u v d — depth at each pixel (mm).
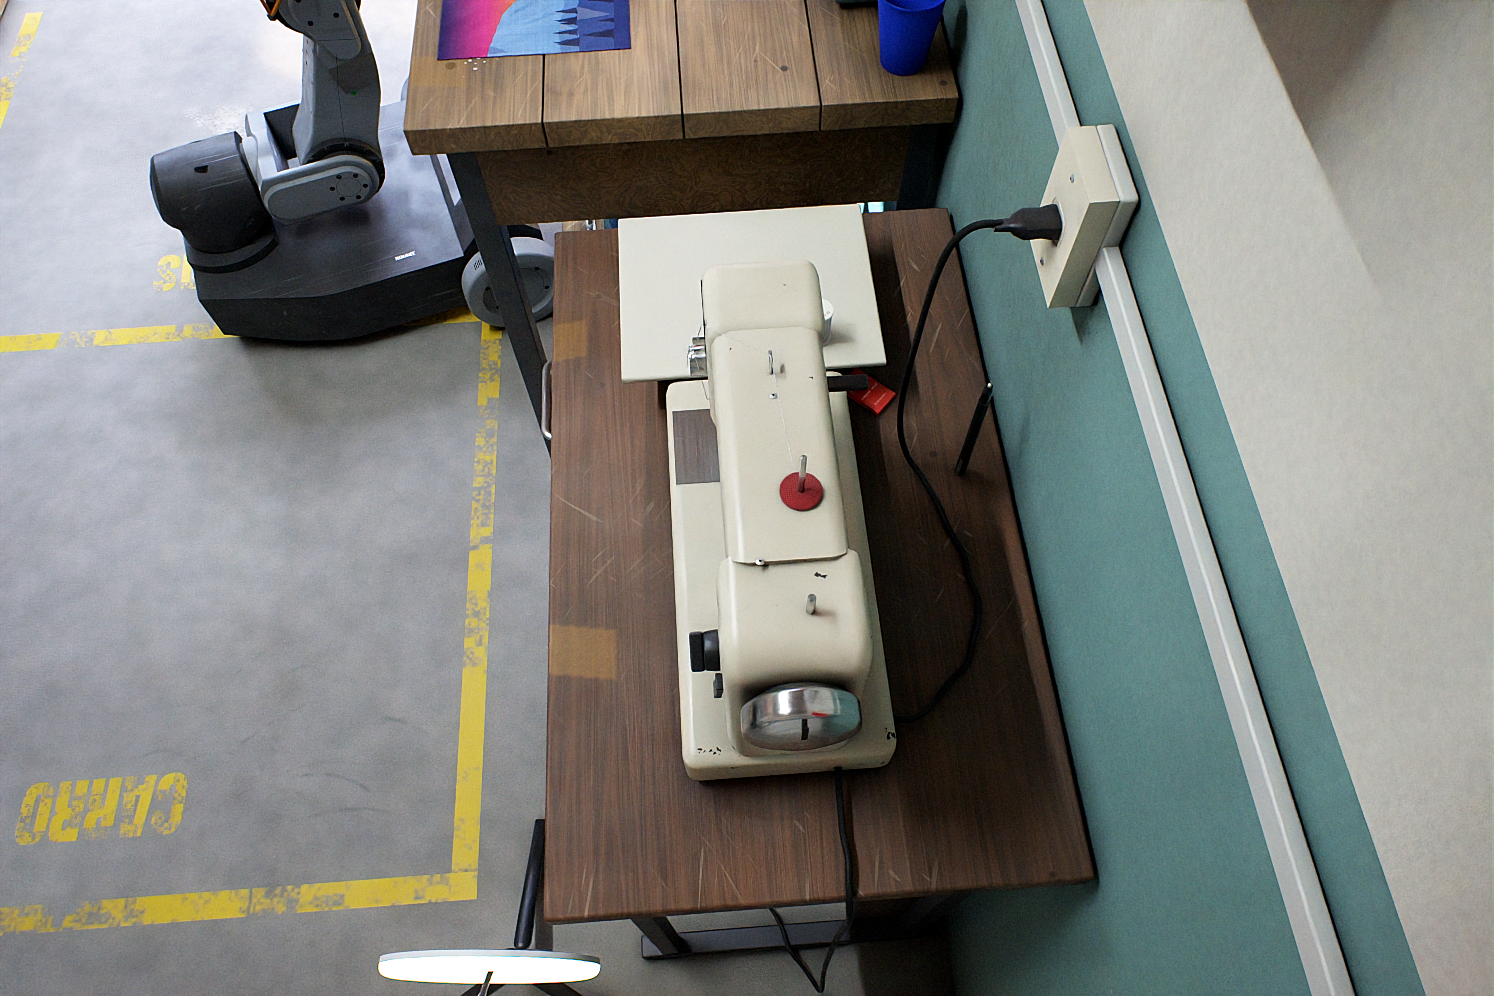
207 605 1796
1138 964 786
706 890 848
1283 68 514
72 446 1950
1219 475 608
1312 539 517
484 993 1227
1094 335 787
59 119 2360
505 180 1189
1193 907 683
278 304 1910
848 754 837
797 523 695
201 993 1510
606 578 979
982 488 1019
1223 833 634
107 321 2088
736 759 834
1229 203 575
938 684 926
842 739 685
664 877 853
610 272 1152
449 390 1999
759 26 1160
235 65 2437
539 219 1247
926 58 1116
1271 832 549
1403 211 434
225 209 1839
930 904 1253
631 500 1017
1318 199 492
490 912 1557
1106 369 768
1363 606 479
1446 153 407
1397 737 461
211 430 1963
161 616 1787
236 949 1537
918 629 951
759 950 1527
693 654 734
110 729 1695
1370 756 482
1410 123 426
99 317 2093
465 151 1122
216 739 1685
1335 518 496
